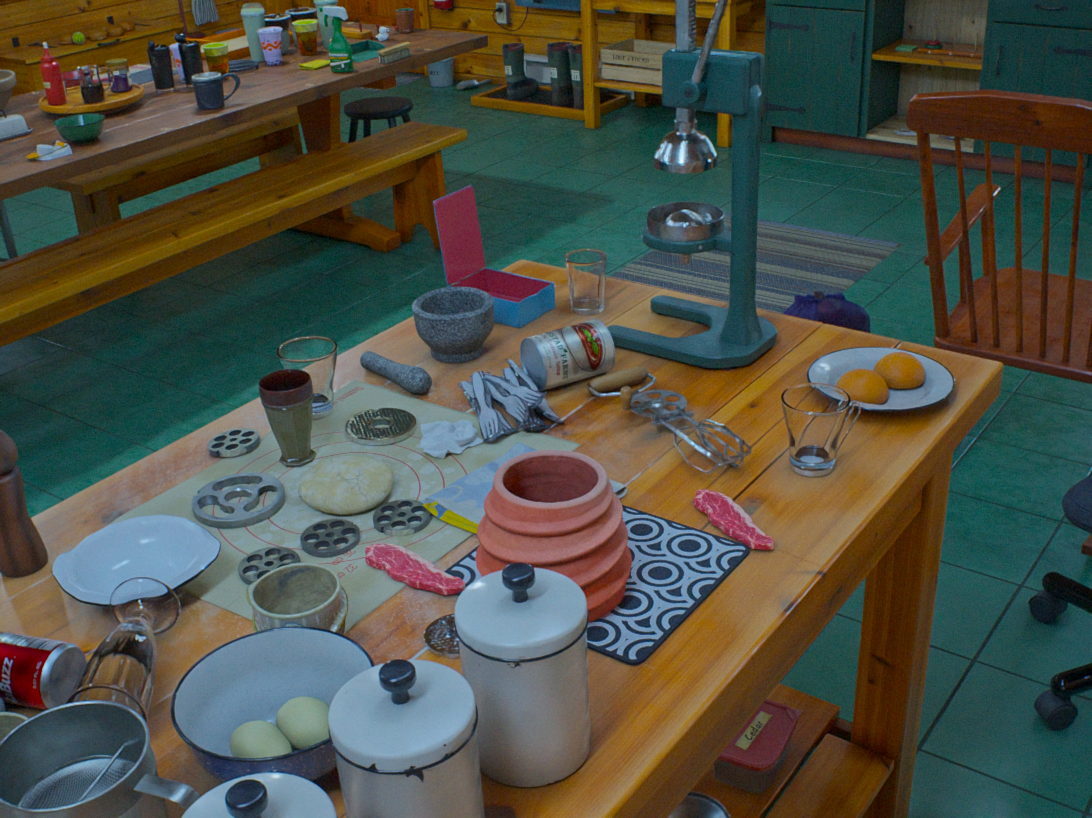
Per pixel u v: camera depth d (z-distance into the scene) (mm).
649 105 6862
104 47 6933
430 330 1865
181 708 1123
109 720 1032
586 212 5299
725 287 4477
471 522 1495
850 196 5334
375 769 933
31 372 4122
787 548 1425
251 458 1668
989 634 2689
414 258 4902
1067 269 4503
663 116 6646
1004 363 2961
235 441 1688
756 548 1418
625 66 6541
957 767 2342
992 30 5256
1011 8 5174
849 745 2105
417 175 4880
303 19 4788
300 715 1149
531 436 1686
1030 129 2497
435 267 4804
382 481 1545
